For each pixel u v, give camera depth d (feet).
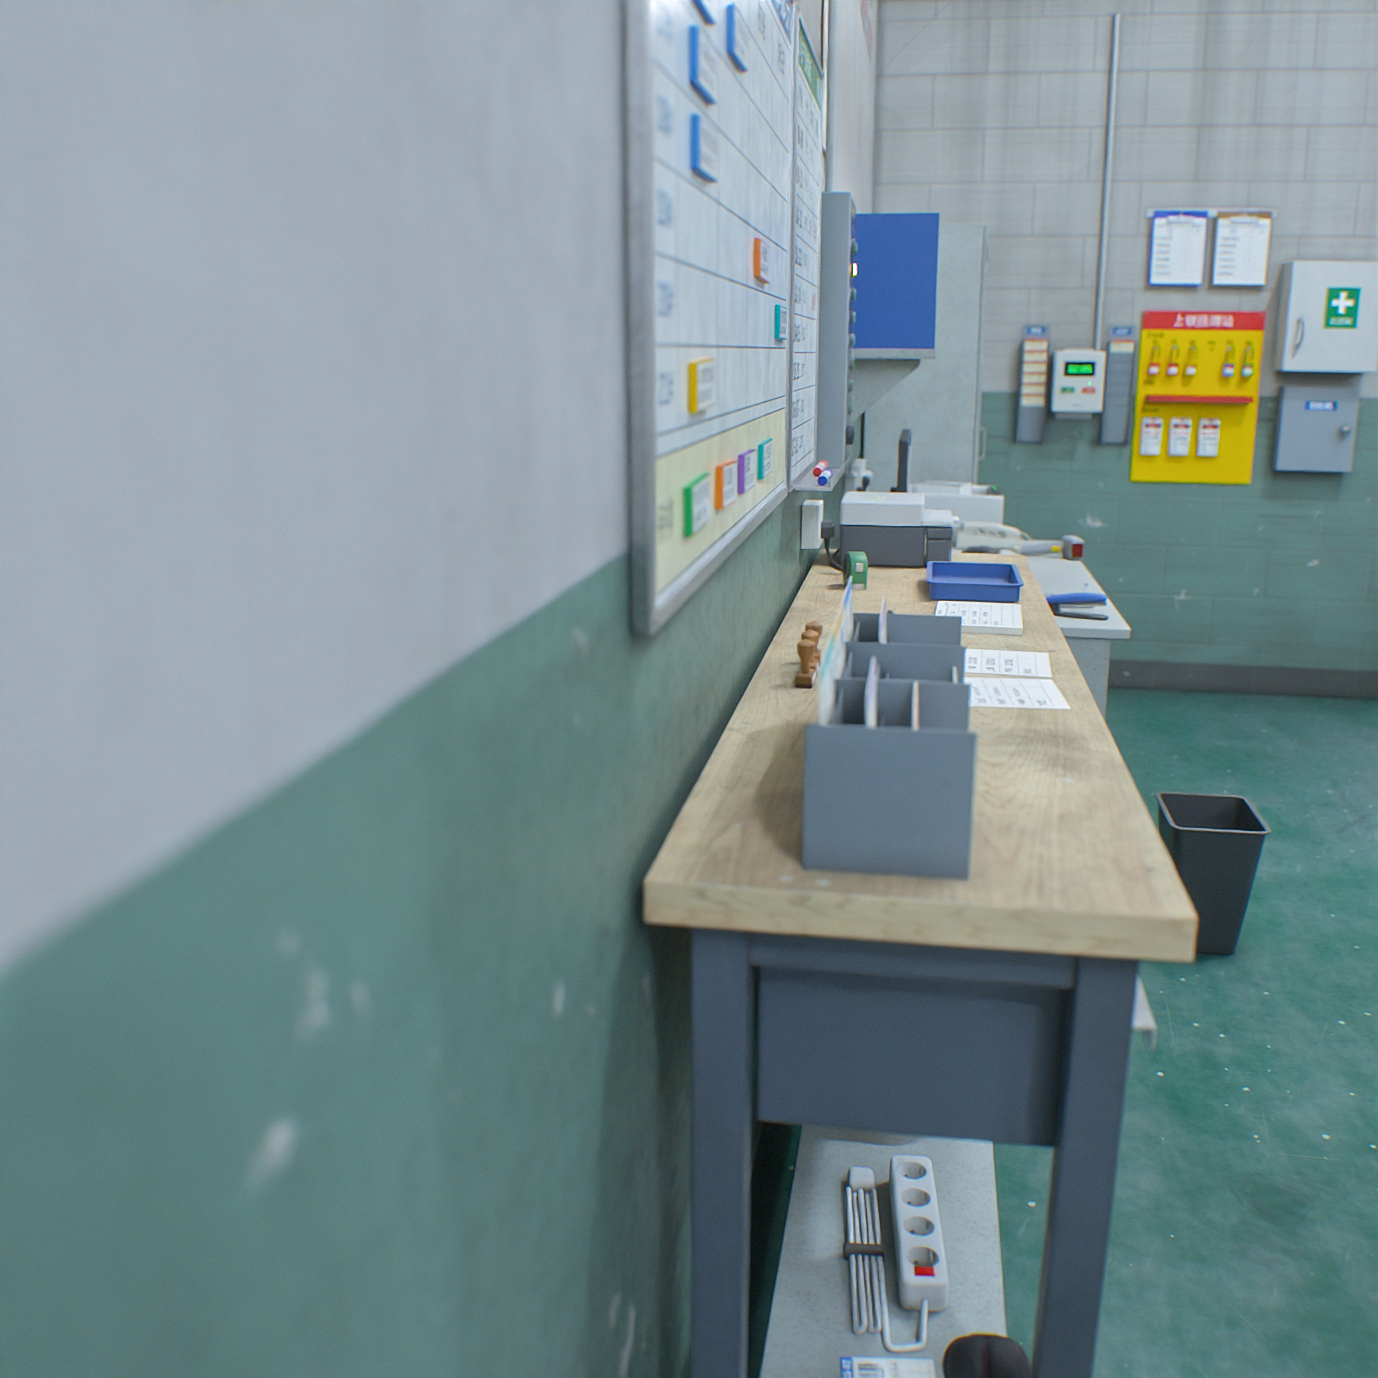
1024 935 3.402
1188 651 17.144
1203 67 15.371
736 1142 3.828
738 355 4.816
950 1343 4.506
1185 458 16.513
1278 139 15.419
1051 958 3.532
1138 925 3.339
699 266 3.918
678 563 3.792
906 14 15.824
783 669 5.908
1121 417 16.461
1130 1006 3.502
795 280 6.756
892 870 3.586
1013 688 5.554
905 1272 4.958
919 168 16.252
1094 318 16.324
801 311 7.146
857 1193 5.624
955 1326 4.855
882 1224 5.449
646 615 3.403
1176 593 16.987
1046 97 15.777
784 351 6.373
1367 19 14.910
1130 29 15.412
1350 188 15.406
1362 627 16.660
